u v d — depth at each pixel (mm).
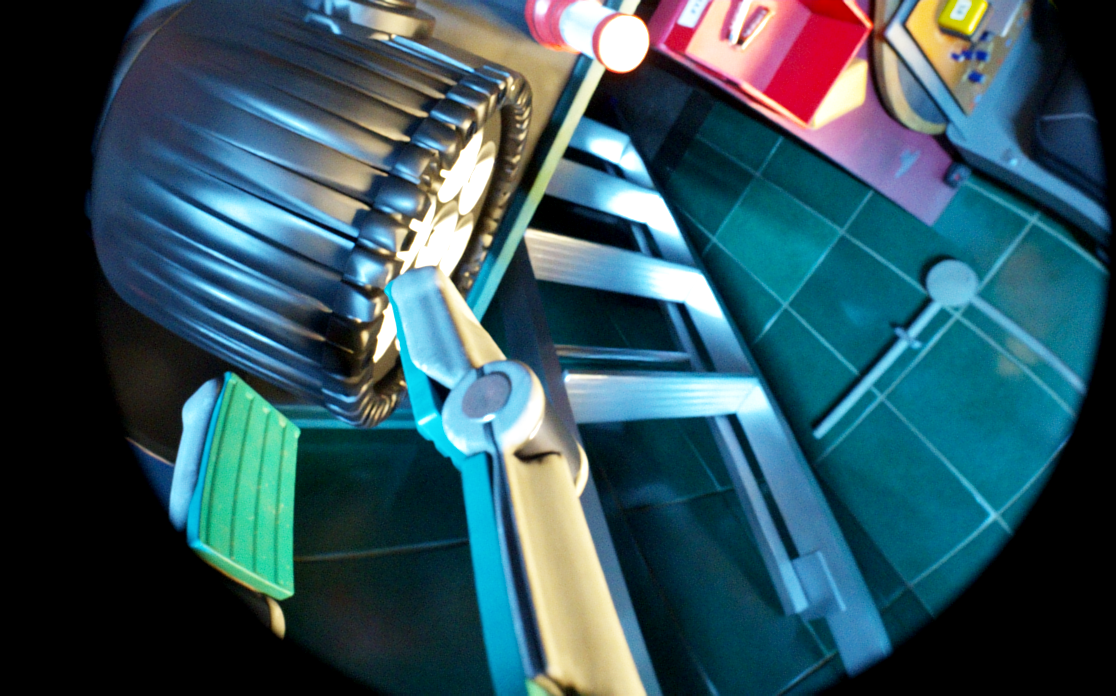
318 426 442
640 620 437
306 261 118
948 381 687
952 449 656
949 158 657
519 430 59
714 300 779
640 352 688
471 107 138
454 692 304
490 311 789
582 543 53
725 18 365
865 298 834
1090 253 545
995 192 683
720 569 539
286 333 124
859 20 343
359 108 126
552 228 1241
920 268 763
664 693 372
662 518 574
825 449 829
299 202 117
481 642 354
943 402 686
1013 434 588
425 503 447
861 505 749
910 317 760
